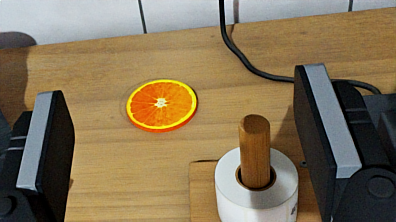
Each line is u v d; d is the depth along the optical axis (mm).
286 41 618
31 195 136
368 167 119
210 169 490
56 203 144
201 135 543
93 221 497
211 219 451
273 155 430
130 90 619
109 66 660
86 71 664
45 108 154
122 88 624
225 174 428
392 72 545
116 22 711
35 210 132
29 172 137
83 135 583
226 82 591
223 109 562
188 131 551
